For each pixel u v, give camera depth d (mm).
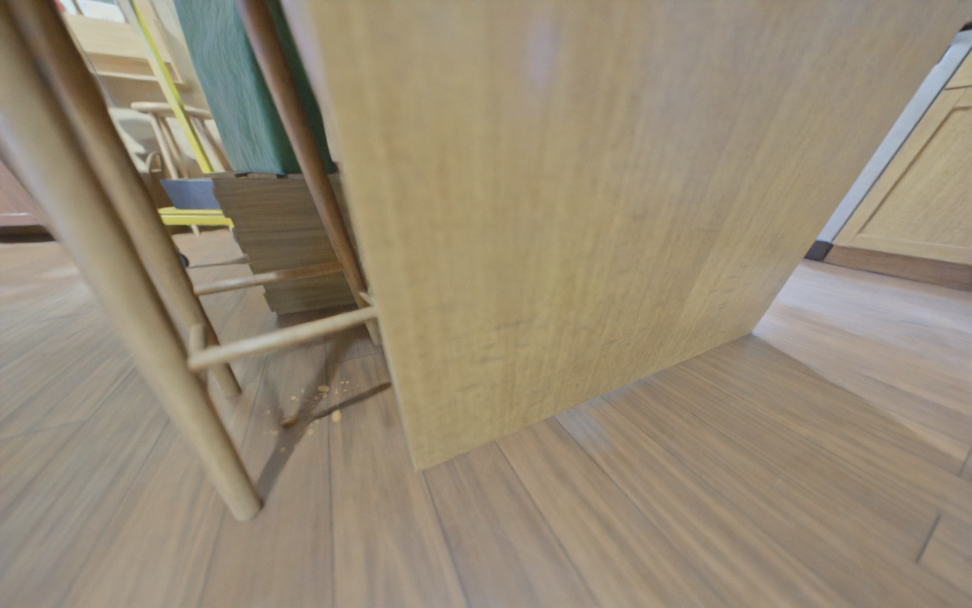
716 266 497
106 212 203
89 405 503
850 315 922
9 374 569
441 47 177
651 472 418
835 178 530
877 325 863
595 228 318
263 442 446
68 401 510
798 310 946
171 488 379
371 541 332
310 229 747
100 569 303
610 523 355
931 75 1093
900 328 849
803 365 668
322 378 583
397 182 205
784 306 973
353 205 200
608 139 266
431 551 325
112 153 305
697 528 353
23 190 1317
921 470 432
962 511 380
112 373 580
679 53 253
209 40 629
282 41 627
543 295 336
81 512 351
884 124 507
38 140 174
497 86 202
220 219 1062
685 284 480
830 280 1237
